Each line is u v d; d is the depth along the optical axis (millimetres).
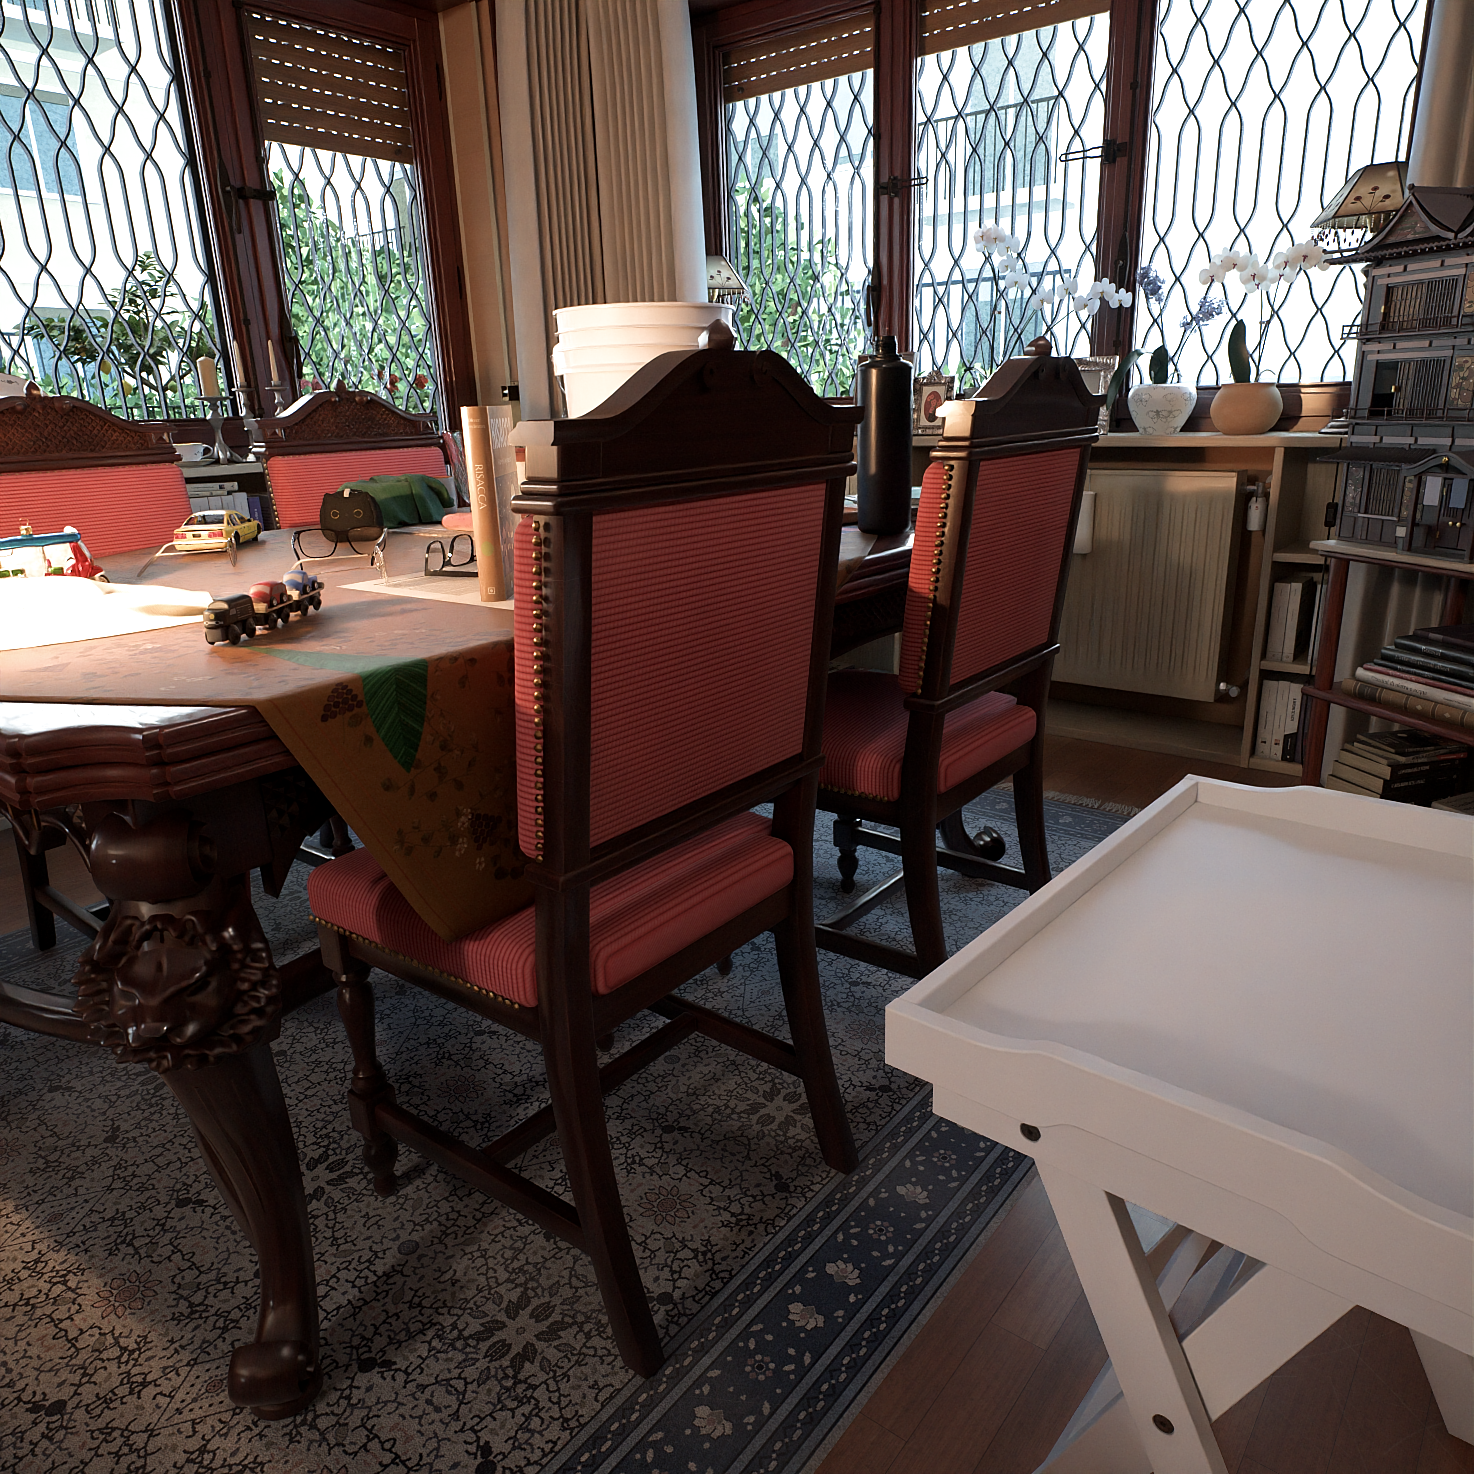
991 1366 1165
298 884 2395
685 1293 1267
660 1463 1065
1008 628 1676
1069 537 1764
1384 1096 659
